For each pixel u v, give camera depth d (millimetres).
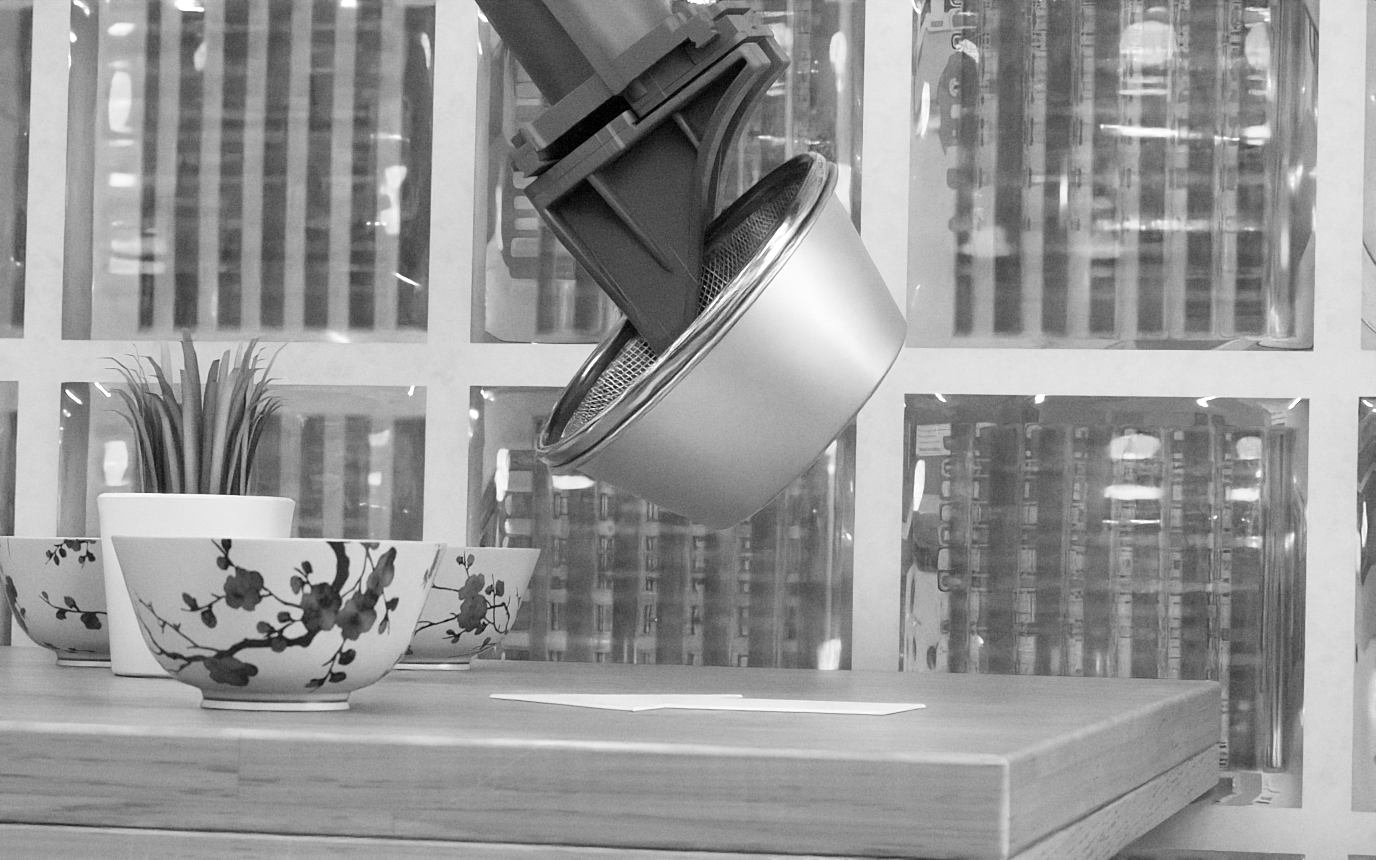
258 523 1291
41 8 1692
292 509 1312
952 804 888
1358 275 1557
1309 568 1557
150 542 1023
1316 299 1560
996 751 899
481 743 915
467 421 1640
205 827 930
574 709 1096
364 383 1652
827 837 894
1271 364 1563
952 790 888
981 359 1591
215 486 1296
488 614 1440
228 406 1293
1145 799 1229
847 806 894
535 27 1313
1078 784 1028
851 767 894
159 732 934
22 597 1382
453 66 1648
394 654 1047
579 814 908
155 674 1285
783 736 953
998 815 886
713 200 1344
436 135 1648
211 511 1280
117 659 1296
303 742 925
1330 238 1560
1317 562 1556
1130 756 1171
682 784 903
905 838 890
